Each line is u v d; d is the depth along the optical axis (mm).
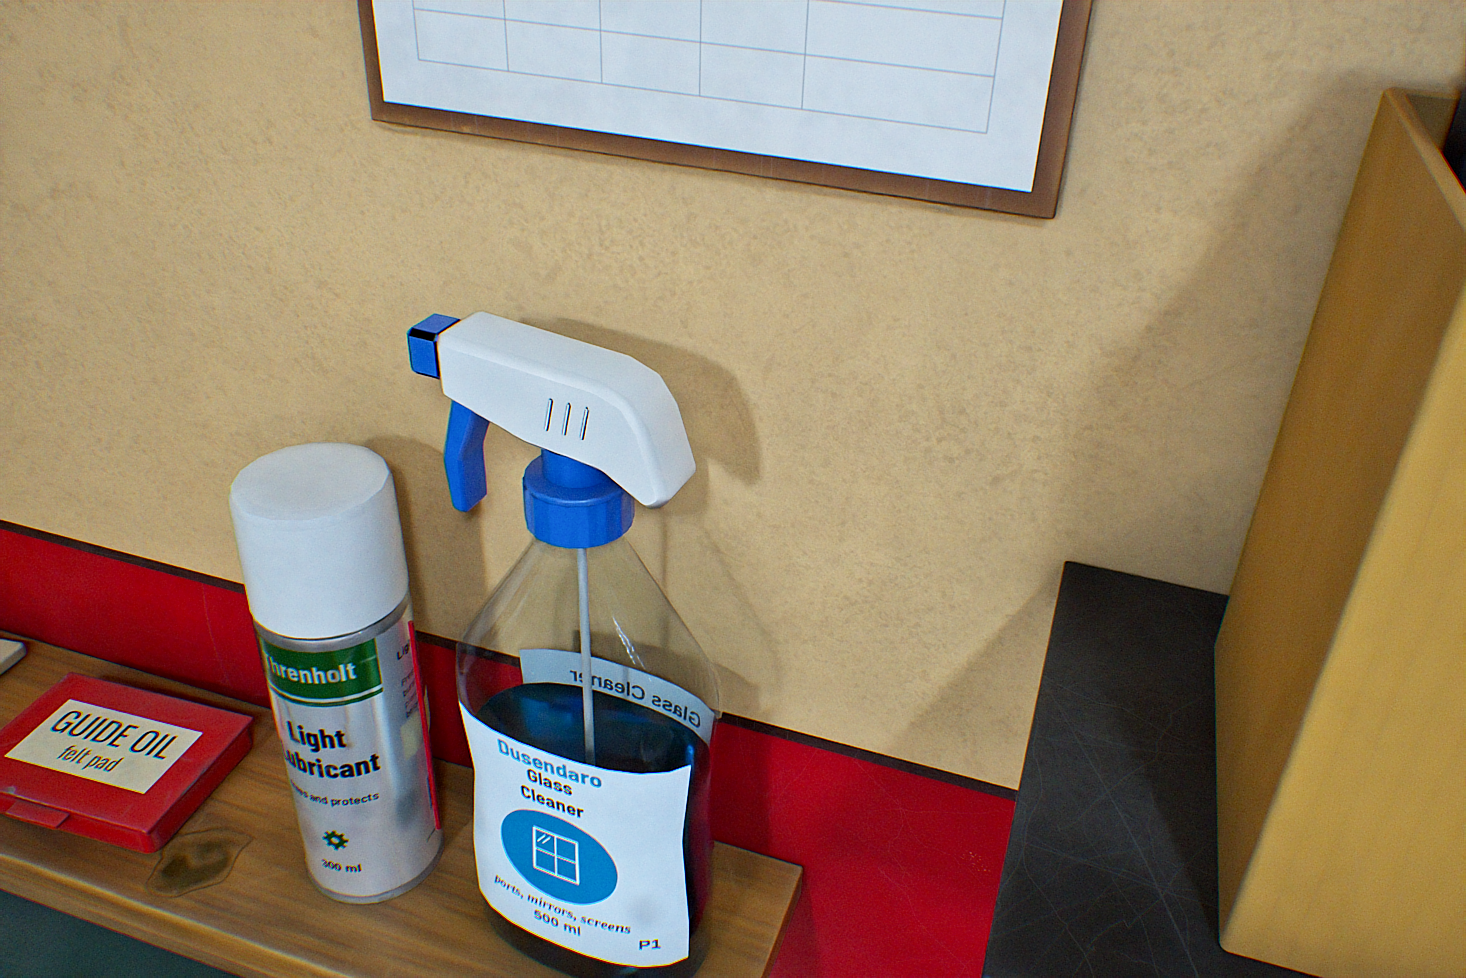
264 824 525
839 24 333
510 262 418
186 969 701
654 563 464
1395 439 211
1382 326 236
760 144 357
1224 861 286
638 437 345
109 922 717
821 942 541
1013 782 460
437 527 492
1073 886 287
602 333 420
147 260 472
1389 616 220
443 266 428
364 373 464
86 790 514
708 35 346
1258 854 256
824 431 411
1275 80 314
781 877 512
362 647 429
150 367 501
